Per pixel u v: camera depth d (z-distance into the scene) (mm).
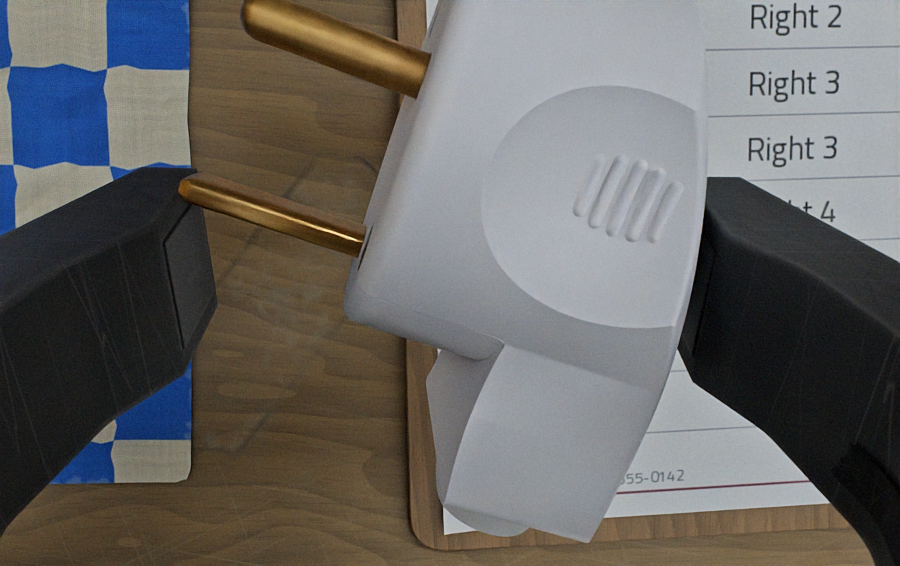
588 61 87
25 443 89
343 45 94
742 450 221
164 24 196
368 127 205
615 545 225
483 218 88
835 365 90
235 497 214
